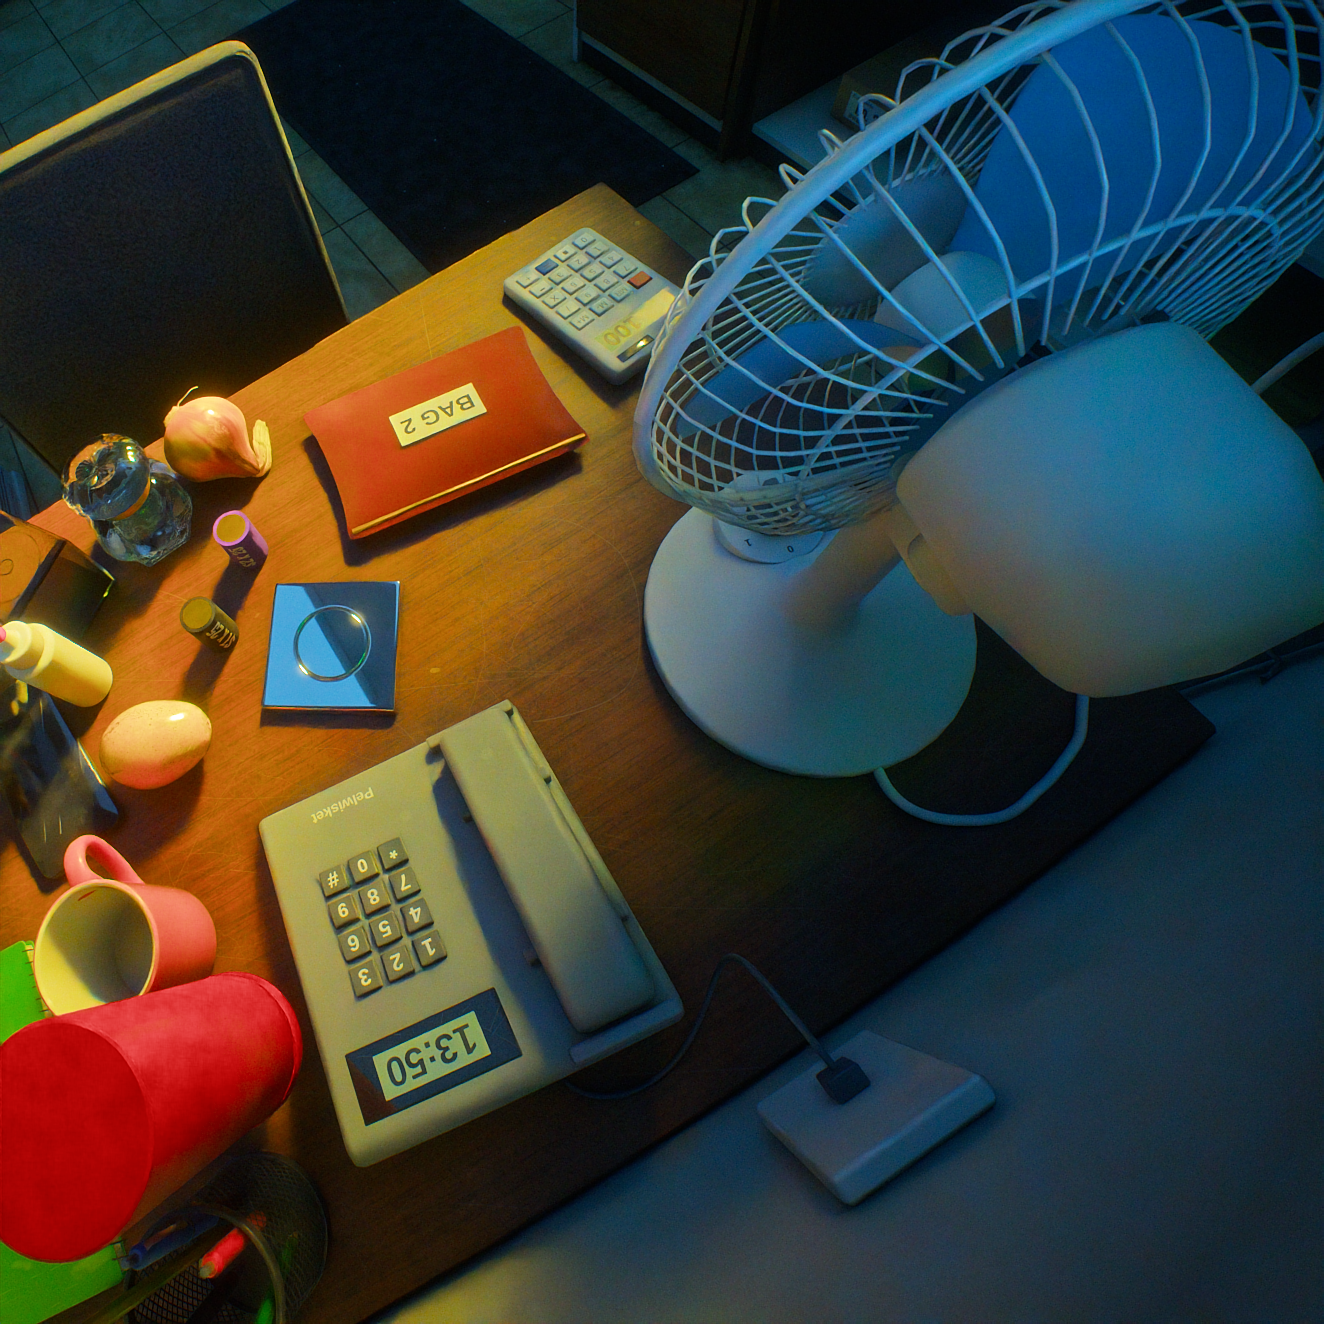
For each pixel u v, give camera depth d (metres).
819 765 0.448
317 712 0.545
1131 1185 0.183
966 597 0.259
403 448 0.592
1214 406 0.201
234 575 0.610
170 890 0.480
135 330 0.847
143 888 0.445
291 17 2.254
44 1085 0.260
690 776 0.476
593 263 0.650
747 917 0.435
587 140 1.756
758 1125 0.355
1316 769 0.312
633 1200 0.359
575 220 0.695
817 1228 0.251
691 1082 0.406
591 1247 0.338
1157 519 0.199
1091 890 0.357
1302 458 0.195
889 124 0.193
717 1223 0.294
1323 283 1.146
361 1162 0.367
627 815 0.475
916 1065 0.285
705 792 0.470
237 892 0.505
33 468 1.688
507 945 0.408
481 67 1.956
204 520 0.639
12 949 0.507
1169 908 0.294
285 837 0.491
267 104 0.717
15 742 0.578
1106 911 0.328
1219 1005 0.223
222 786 0.539
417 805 0.477
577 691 0.515
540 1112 0.415
